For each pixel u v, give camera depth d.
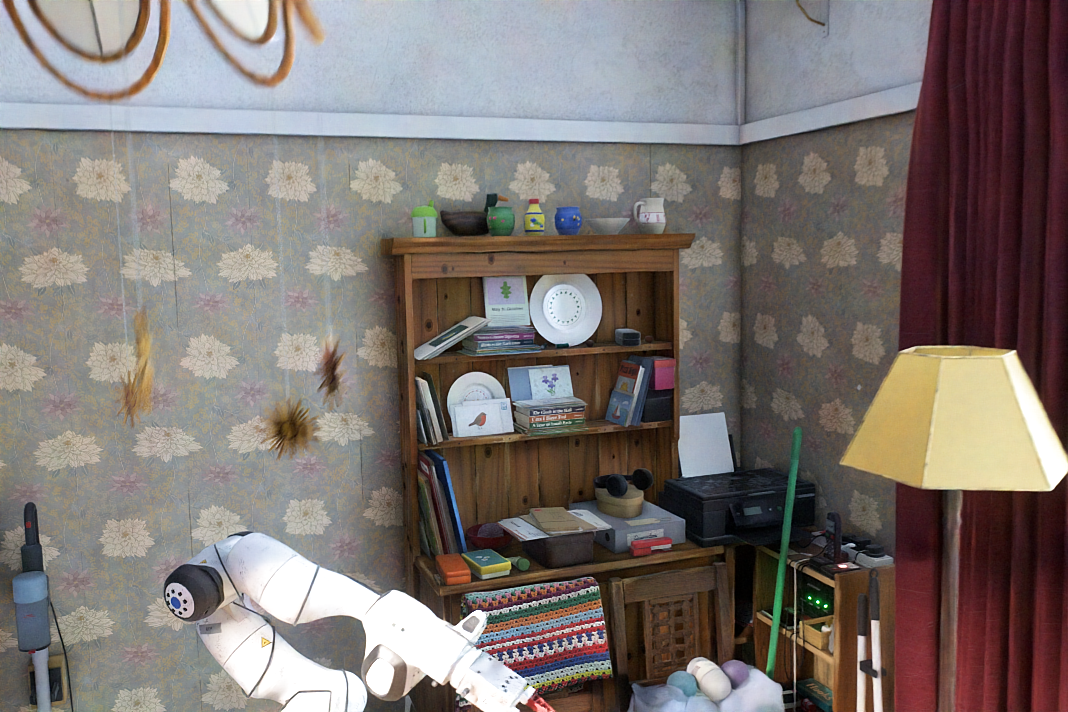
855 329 2.849
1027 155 2.055
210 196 2.755
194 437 2.802
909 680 2.484
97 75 2.621
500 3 3.010
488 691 1.492
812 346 3.051
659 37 3.219
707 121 3.315
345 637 3.024
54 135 2.597
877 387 2.772
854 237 2.829
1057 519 2.098
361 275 2.933
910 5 2.563
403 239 2.752
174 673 2.846
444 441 2.911
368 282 2.943
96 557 2.737
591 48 3.135
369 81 2.887
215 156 2.749
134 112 2.641
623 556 2.868
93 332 2.678
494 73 3.025
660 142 3.233
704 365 3.404
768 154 3.218
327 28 2.828
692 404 3.401
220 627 1.708
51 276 2.627
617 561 2.829
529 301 3.098
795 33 3.042
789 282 3.147
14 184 2.573
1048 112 2.085
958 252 2.294
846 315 2.884
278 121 2.781
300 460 2.920
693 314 3.367
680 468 3.252
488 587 2.681
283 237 2.839
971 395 1.846
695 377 3.395
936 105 2.291
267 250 2.826
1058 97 2.000
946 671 2.028
